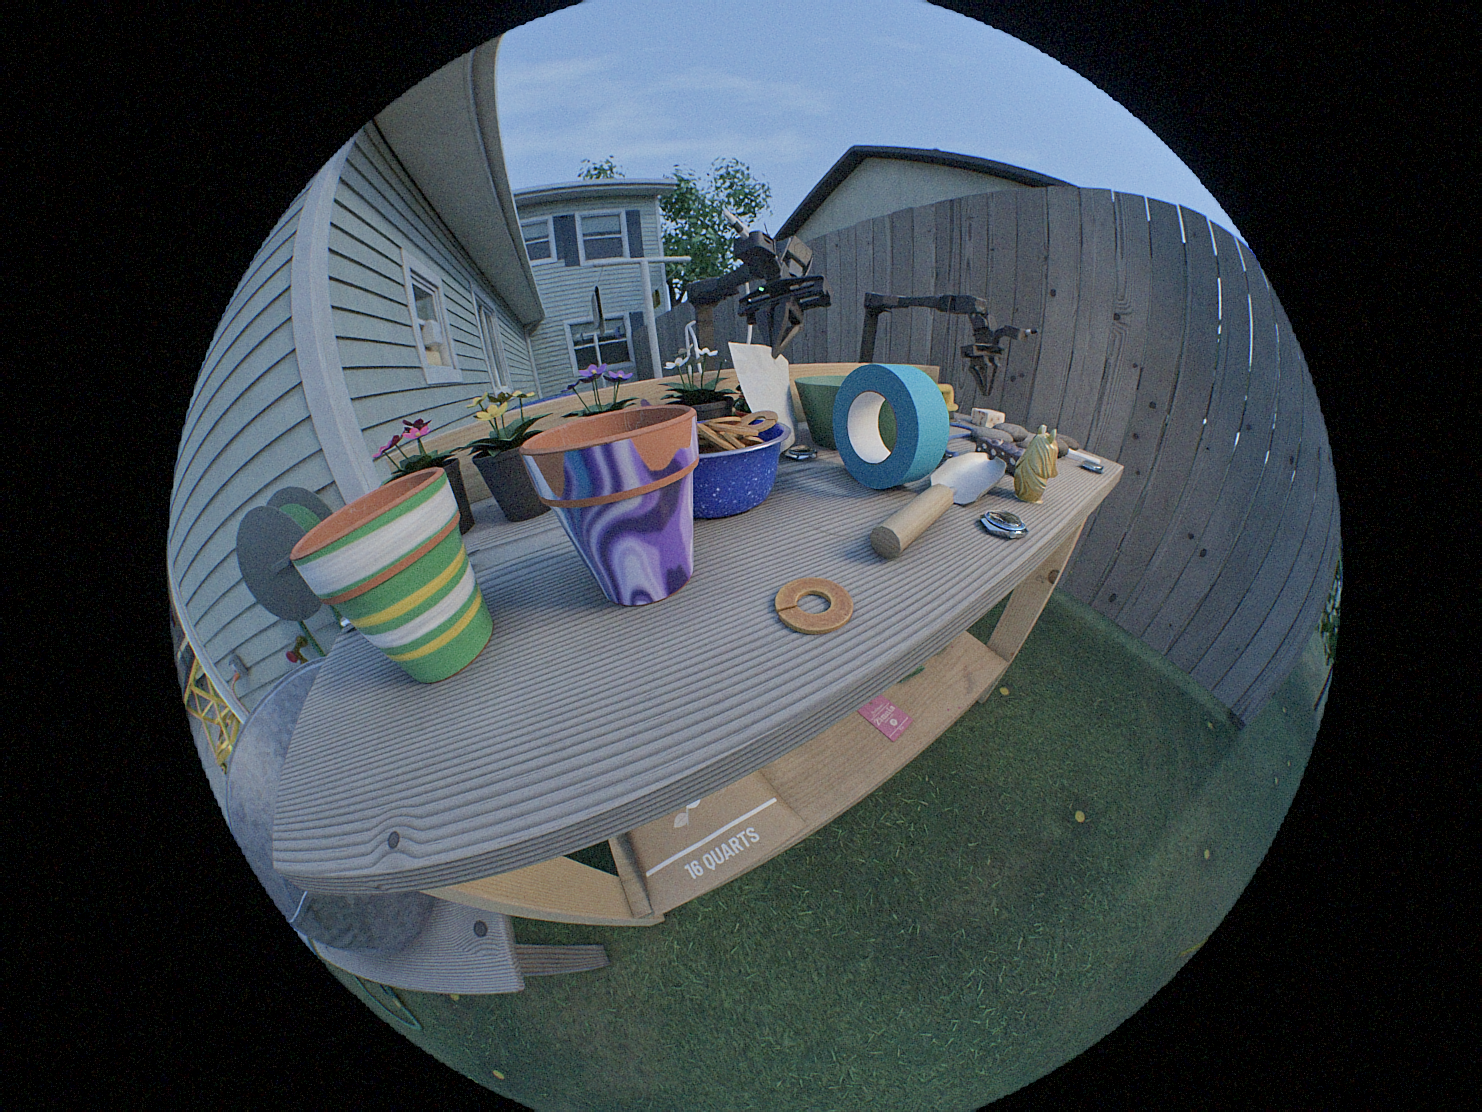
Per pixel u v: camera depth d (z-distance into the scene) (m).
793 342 2.404
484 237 1.694
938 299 0.625
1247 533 0.463
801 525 0.300
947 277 1.207
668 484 0.175
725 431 0.296
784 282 0.394
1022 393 1.168
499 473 0.313
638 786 0.123
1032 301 0.941
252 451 0.343
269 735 0.212
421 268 1.004
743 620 0.205
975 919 0.457
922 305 0.680
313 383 0.433
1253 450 0.373
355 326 0.569
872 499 0.339
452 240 1.432
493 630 0.204
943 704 0.745
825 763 0.662
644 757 0.134
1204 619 0.670
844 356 2.024
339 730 0.119
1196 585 0.695
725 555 0.266
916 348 1.550
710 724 0.148
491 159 0.853
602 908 0.345
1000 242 0.909
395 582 0.122
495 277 2.672
